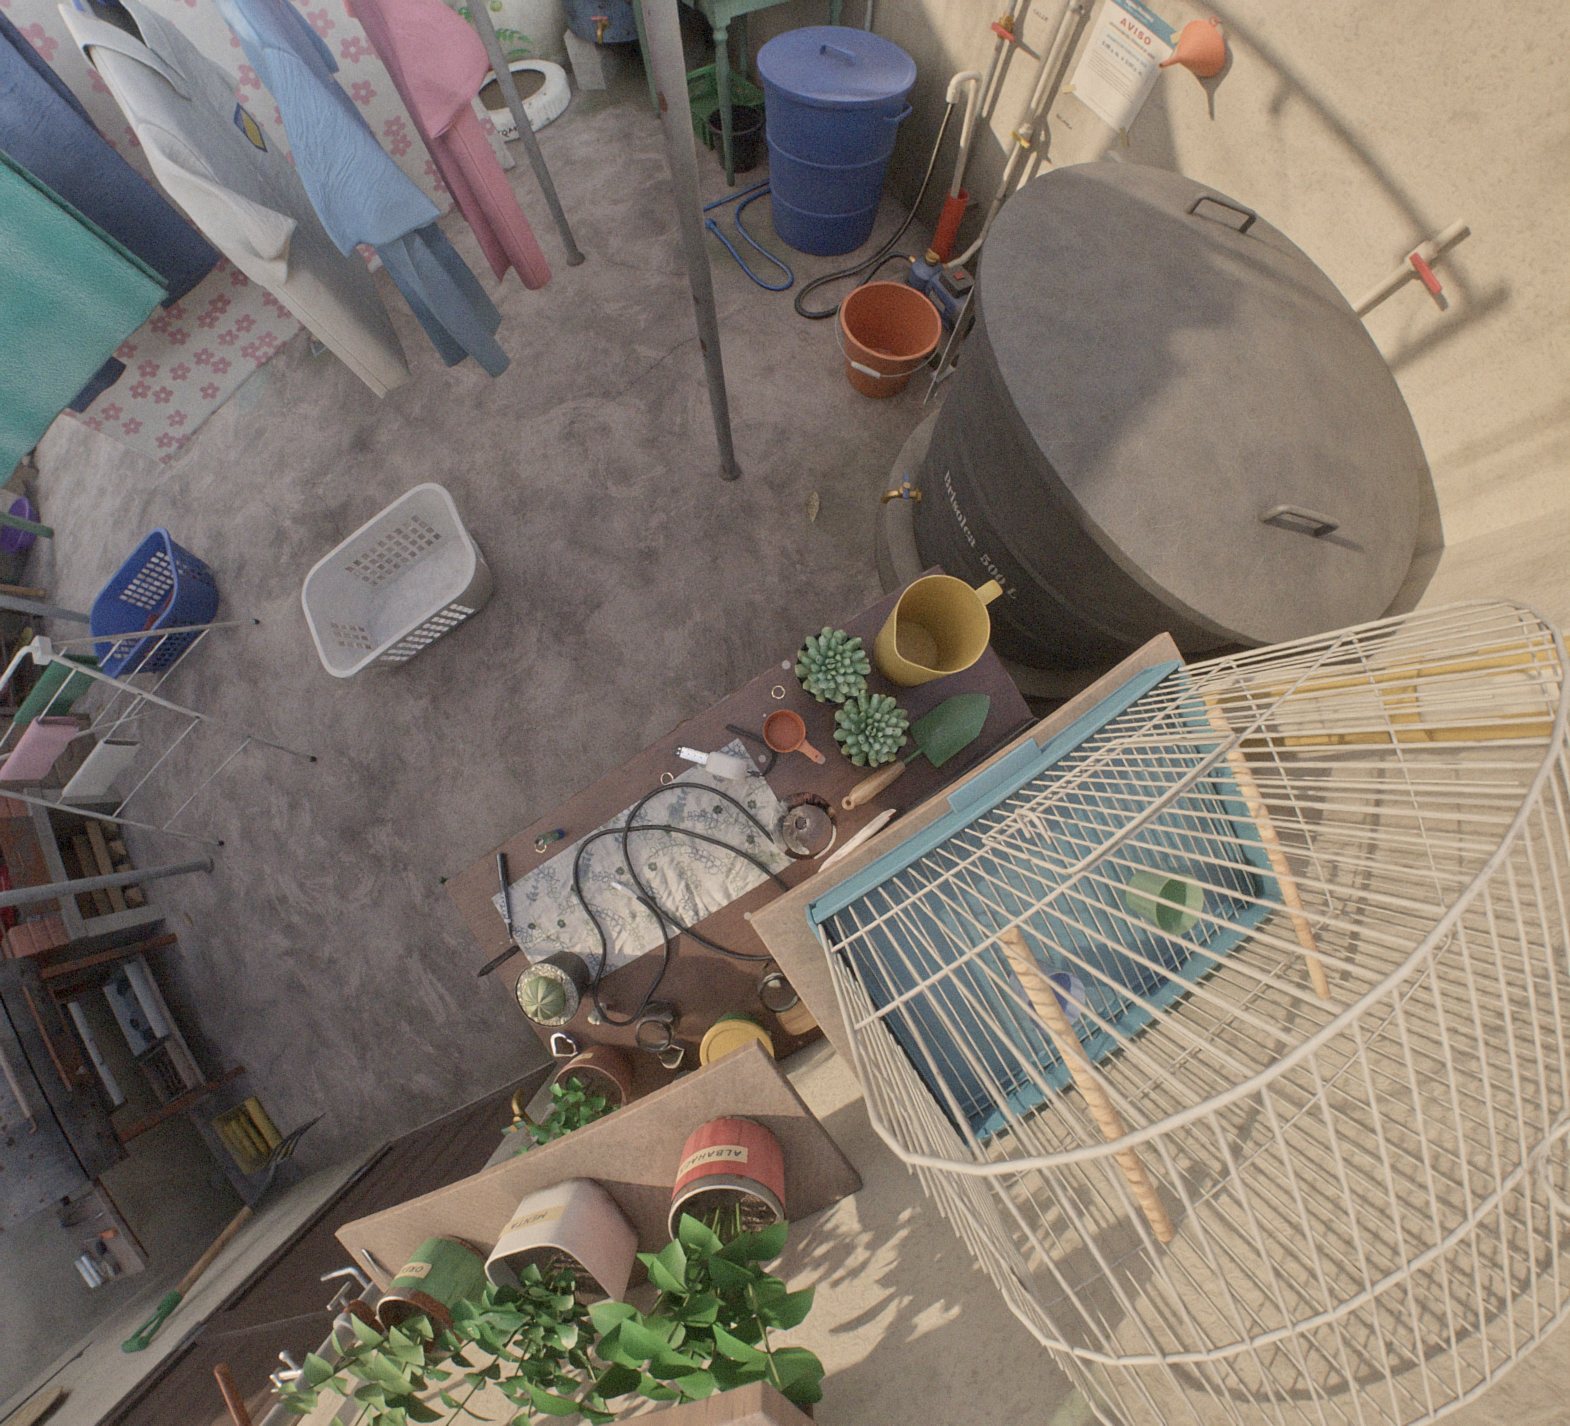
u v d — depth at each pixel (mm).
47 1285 846
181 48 314
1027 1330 291
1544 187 357
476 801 1758
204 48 518
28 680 1715
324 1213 1247
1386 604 711
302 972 1743
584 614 1775
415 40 307
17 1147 802
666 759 958
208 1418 454
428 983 1740
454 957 1742
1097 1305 258
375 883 1752
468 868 954
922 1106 366
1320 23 457
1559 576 475
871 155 1357
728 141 1607
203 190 310
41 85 296
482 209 583
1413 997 300
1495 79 327
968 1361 290
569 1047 923
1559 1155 143
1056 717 556
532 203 1838
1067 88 958
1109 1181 375
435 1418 339
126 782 1773
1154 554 711
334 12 598
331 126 338
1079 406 704
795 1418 188
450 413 1805
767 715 959
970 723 950
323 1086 1727
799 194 1533
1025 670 1559
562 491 1789
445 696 1770
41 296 351
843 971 447
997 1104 514
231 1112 1720
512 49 1685
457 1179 1152
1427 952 100
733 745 957
